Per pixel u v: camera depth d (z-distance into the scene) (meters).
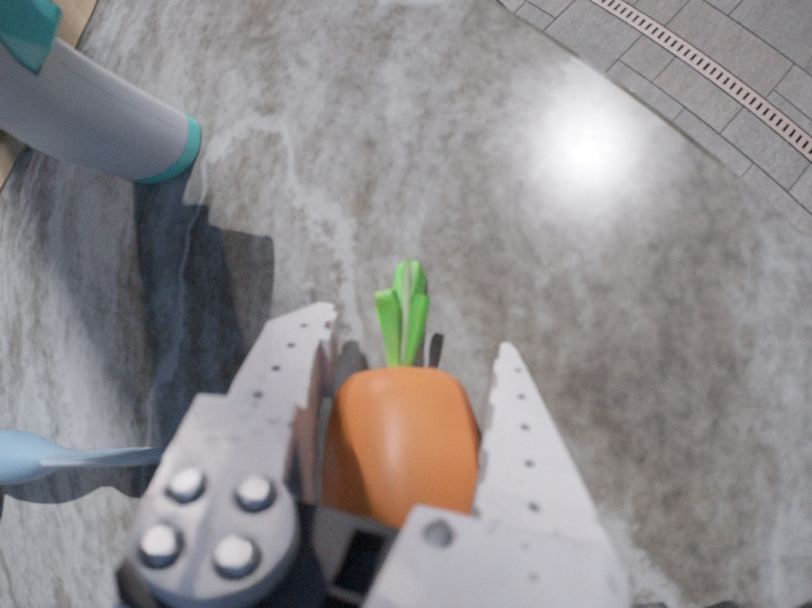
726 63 0.933
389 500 0.100
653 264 0.125
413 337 0.124
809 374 0.108
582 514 0.074
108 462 0.131
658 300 0.124
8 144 0.239
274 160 0.171
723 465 0.113
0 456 0.157
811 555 0.101
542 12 1.092
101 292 0.194
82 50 0.228
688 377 0.119
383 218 0.153
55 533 0.191
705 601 0.109
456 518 0.065
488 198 0.143
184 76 0.194
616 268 0.129
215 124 0.183
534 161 0.140
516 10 1.117
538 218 0.137
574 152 0.136
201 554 0.054
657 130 0.128
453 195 0.147
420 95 0.155
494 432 0.091
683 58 0.968
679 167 0.125
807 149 0.858
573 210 0.134
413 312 0.125
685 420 0.118
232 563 0.053
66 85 0.128
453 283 0.143
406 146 0.154
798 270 0.112
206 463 0.067
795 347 0.110
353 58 0.165
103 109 0.144
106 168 0.169
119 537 0.177
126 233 0.193
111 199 0.199
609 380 0.126
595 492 0.123
